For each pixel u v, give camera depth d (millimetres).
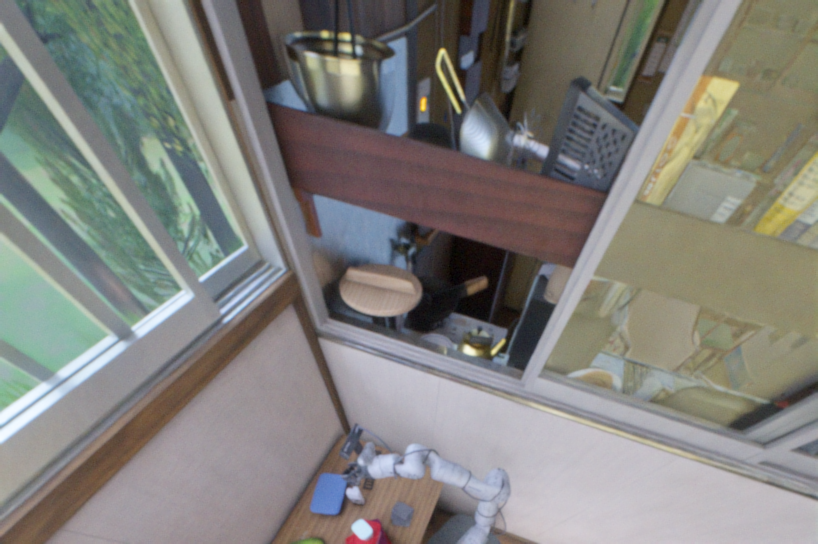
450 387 805
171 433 526
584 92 395
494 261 1701
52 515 400
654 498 935
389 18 662
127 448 457
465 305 1997
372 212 855
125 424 443
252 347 626
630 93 2299
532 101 1657
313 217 639
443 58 889
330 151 500
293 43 452
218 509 698
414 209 532
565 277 745
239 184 514
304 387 846
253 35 428
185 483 589
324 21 521
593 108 400
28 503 376
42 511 388
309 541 923
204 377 536
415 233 1153
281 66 483
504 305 2724
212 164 487
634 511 1044
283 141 510
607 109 400
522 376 794
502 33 1271
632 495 961
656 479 850
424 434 1071
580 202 450
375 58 488
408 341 814
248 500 789
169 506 574
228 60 406
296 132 493
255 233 585
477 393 790
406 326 1214
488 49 1210
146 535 550
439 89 964
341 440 1156
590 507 1126
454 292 1156
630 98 2321
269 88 477
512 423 849
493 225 513
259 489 816
